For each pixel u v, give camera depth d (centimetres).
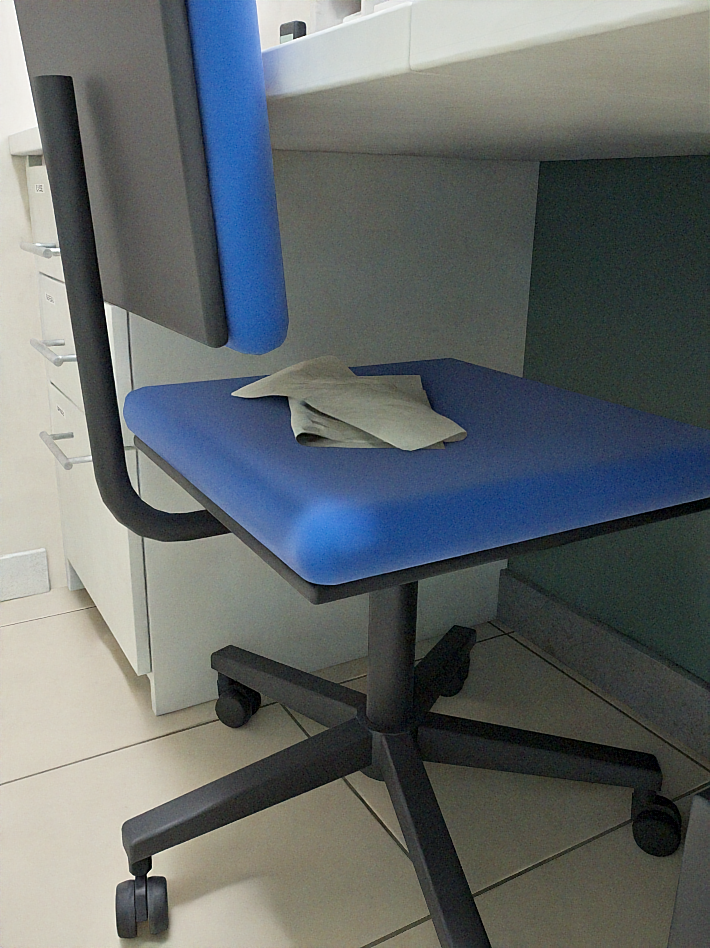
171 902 82.2
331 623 121.7
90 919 80.1
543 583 129.2
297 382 81.1
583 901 83.1
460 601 133.4
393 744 85.3
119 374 96.3
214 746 105.5
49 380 134.2
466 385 90.0
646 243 103.3
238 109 44.3
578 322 115.1
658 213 101.1
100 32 51.8
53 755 103.3
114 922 79.8
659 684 109.6
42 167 115.1
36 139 106.2
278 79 46.5
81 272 60.5
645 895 83.9
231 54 43.3
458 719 90.1
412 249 110.8
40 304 131.3
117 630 115.4
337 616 121.8
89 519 121.5
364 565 54.0
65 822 92.4
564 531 64.7
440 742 88.2
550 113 52.4
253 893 83.4
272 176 46.7
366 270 108.3
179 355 99.0
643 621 112.5
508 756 87.8
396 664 85.1
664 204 100.2
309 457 64.3
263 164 45.9
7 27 120.1
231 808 80.5
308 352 107.4
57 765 101.6
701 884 45.1
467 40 32.4
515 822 93.5
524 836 91.4
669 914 81.7
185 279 49.0
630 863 87.9
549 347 120.7
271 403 80.8
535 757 87.5
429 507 56.1
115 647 128.1
